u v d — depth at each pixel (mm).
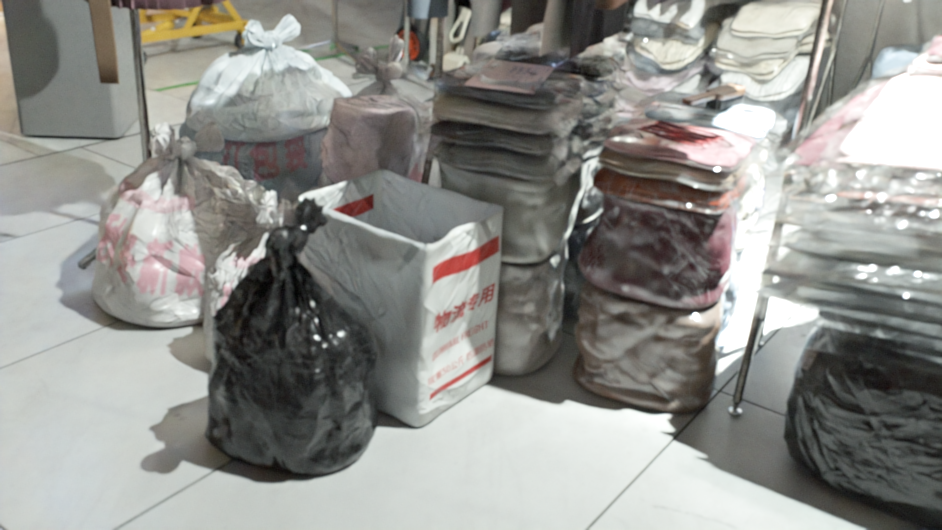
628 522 1605
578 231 2191
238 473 1662
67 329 2088
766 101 3293
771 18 3295
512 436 1817
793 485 1729
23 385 1874
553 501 1644
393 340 1783
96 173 3010
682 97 2092
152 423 1783
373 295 1767
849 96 1850
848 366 1612
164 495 1595
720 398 1991
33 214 2672
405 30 4315
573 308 2258
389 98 2209
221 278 1919
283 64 2630
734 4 3661
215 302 1925
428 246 1653
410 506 1608
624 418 1899
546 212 1887
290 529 1537
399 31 4675
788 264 1694
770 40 3273
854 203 1554
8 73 4083
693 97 1949
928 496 1579
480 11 1719
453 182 1911
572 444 1805
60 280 2305
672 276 1813
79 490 1594
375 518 1575
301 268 1622
